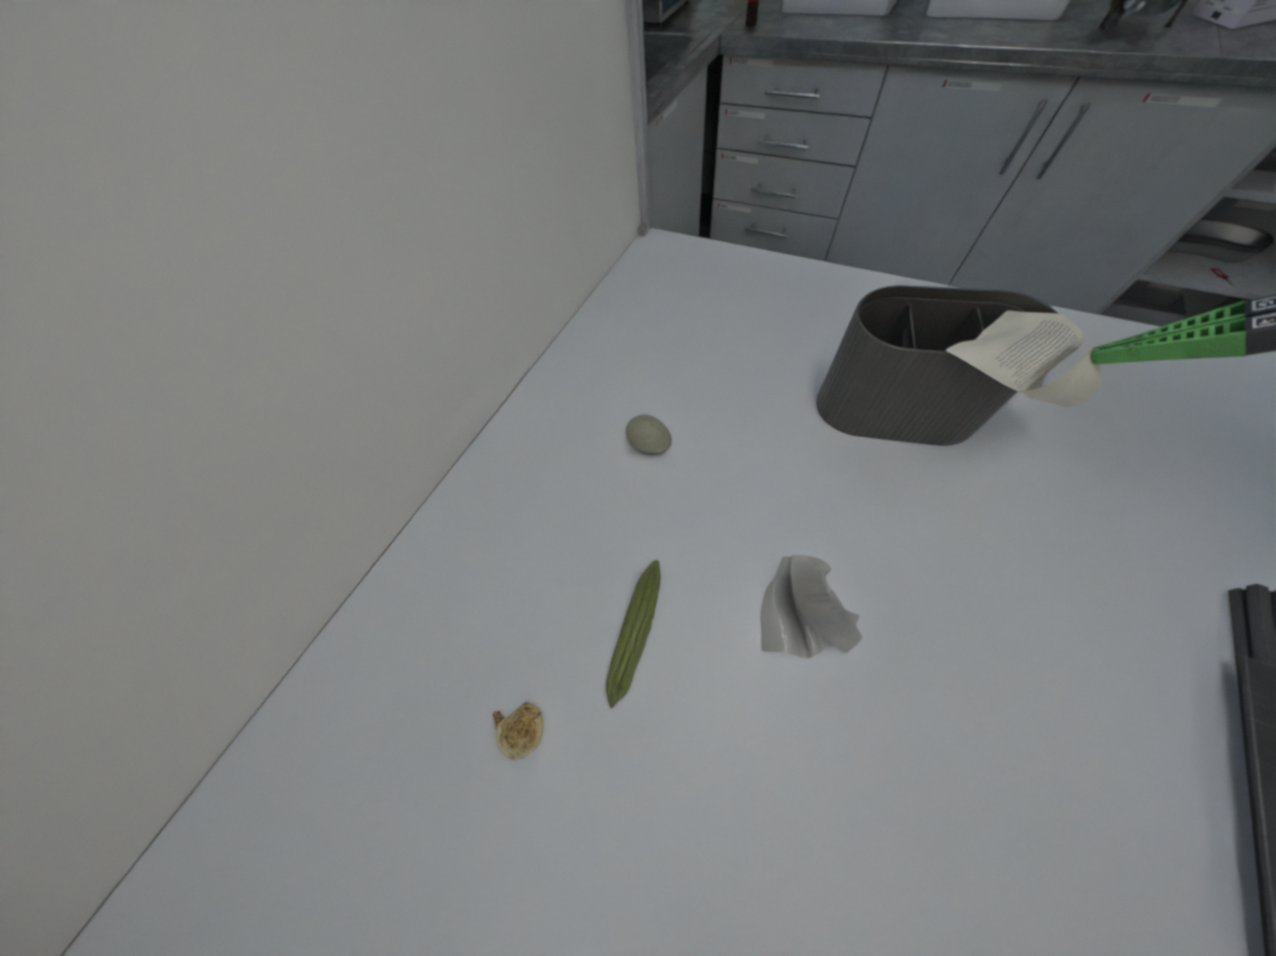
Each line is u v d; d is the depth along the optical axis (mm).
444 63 474
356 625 607
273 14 343
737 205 1693
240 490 450
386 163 459
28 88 262
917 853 432
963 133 1234
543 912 439
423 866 467
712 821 461
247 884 475
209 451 413
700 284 891
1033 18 1109
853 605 553
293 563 533
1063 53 1022
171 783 499
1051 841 426
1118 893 404
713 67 1863
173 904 473
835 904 420
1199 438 616
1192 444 612
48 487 329
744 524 622
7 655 343
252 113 353
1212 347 415
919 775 462
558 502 672
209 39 319
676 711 515
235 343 400
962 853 428
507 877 455
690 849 451
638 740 504
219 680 505
